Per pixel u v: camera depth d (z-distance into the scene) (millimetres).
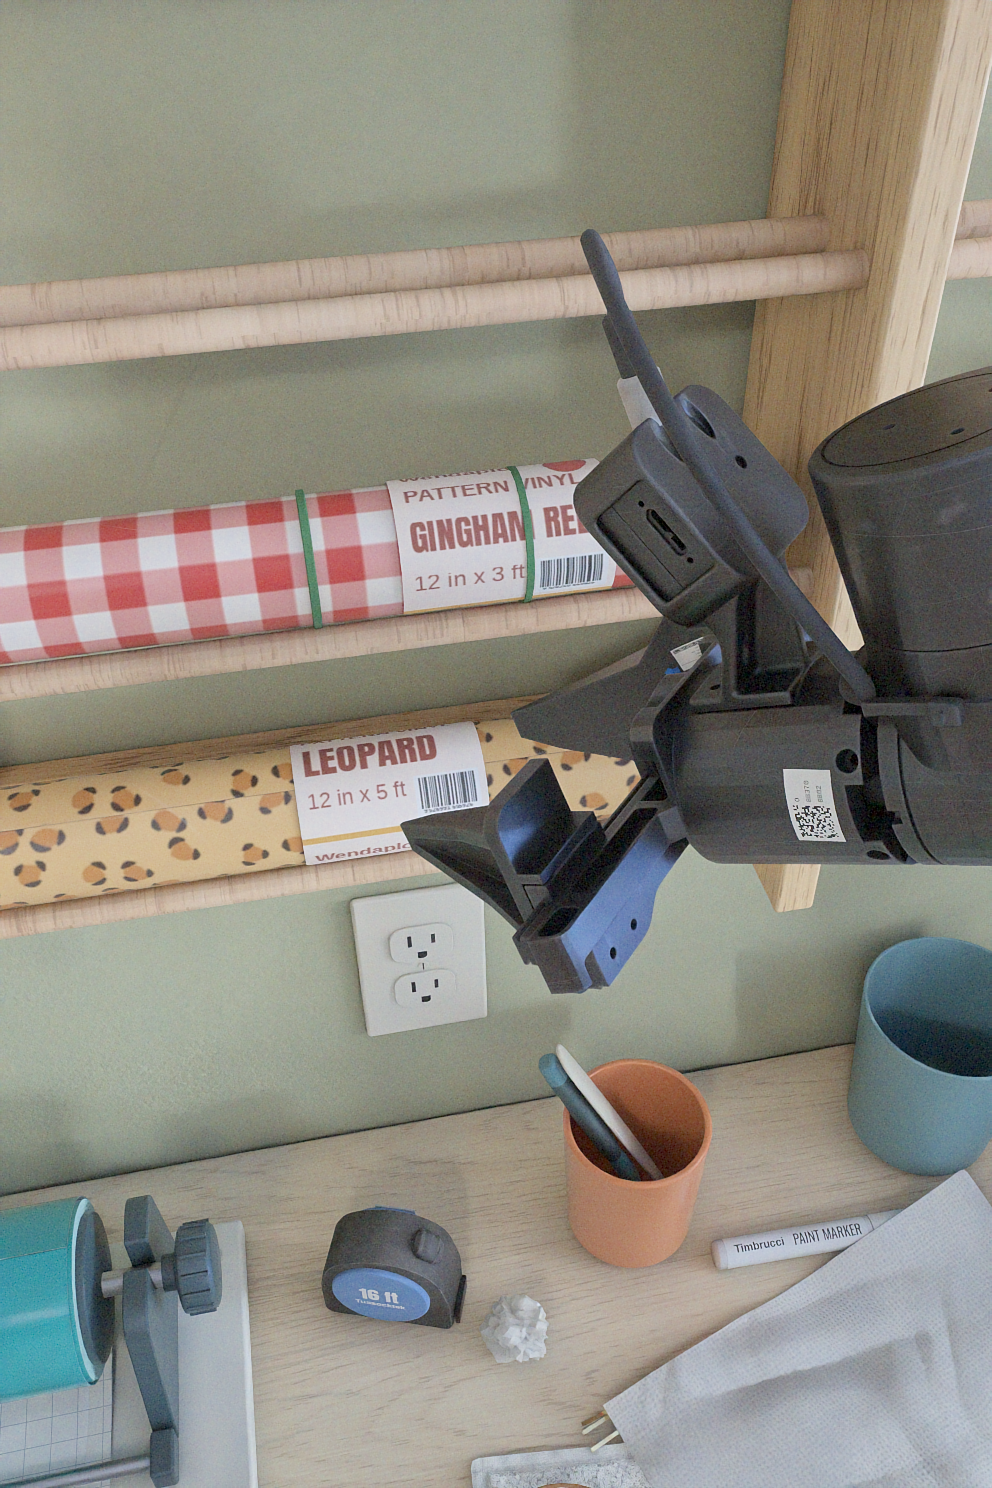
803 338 459
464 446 518
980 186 490
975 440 262
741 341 512
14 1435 657
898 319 398
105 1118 752
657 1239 709
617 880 336
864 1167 781
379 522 438
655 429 316
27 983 667
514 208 461
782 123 452
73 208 433
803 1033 835
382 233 458
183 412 486
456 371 497
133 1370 682
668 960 759
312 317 380
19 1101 727
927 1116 725
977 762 291
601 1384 688
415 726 589
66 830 496
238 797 504
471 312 387
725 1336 698
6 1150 753
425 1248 678
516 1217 760
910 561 273
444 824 386
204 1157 796
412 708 599
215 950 679
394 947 695
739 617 327
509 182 455
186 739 586
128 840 498
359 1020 739
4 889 497
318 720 593
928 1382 683
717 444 326
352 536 436
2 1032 688
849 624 474
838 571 458
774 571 275
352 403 497
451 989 727
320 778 509
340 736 584
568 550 447
